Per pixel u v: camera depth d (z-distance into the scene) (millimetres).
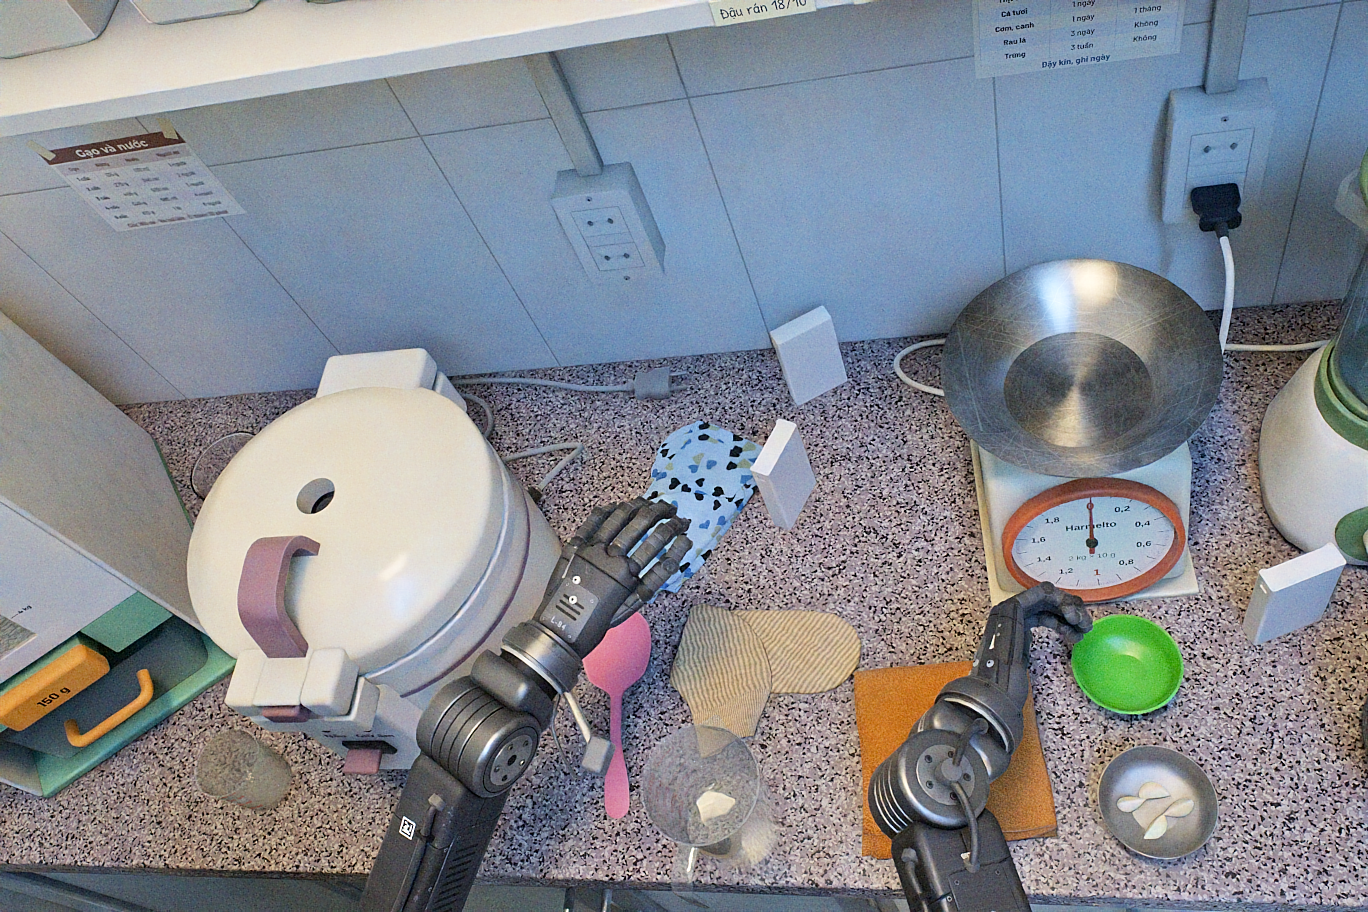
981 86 957
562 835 1052
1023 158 1020
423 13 701
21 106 760
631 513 915
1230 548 1035
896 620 1079
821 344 1171
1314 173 1008
